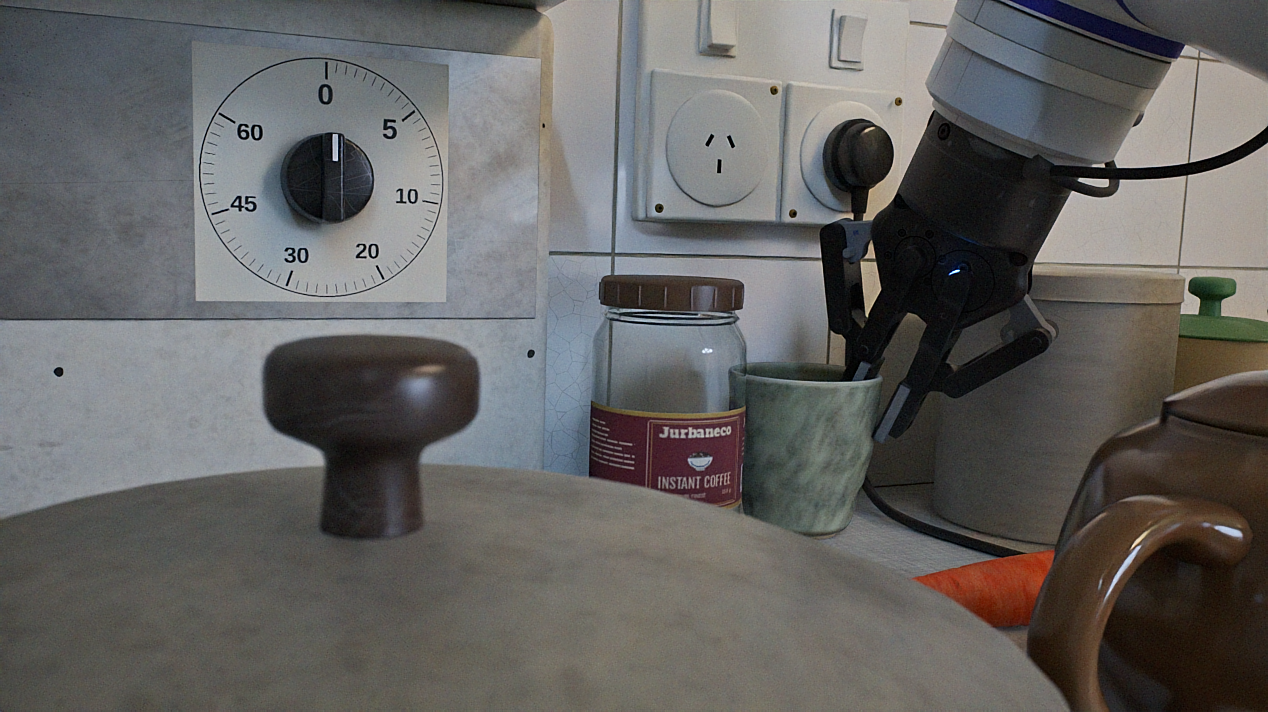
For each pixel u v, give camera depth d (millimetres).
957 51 488
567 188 609
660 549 144
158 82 454
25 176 440
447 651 108
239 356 482
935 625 145
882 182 666
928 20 688
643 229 630
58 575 125
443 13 499
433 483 173
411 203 501
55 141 442
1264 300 839
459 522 148
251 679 101
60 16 438
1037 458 592
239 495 162
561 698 101
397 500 139
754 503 590
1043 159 482
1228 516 276
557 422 624
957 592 449
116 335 461
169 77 456
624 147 619
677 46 612
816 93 644
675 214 618
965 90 483
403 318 506
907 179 529
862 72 661
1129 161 768
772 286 668
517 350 531
